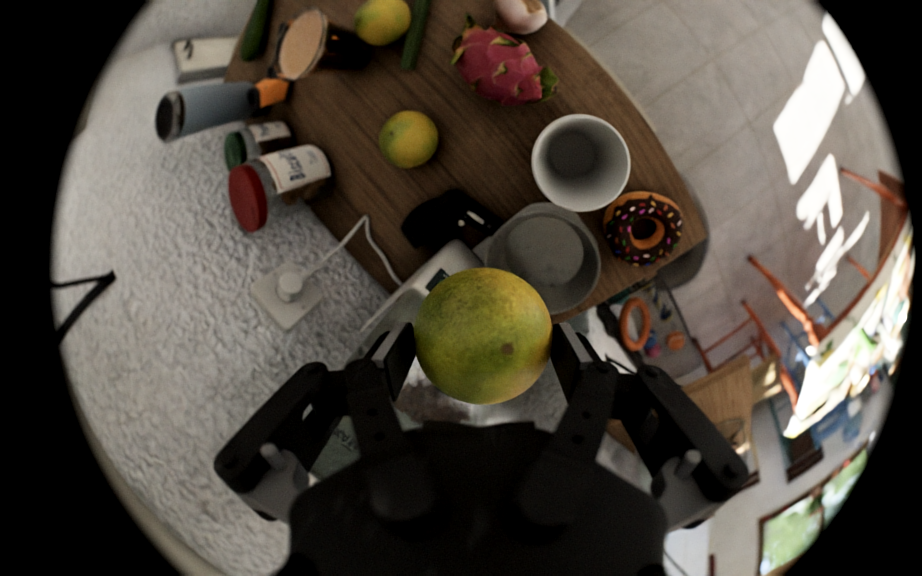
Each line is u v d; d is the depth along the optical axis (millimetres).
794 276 789
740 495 812
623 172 181
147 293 141
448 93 271
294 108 321
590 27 664
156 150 173
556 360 117
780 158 593
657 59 647
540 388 460
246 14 333
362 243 425
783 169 608
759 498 617
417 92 277
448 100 276
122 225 110
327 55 189
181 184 222
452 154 311
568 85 233
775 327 969
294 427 55
